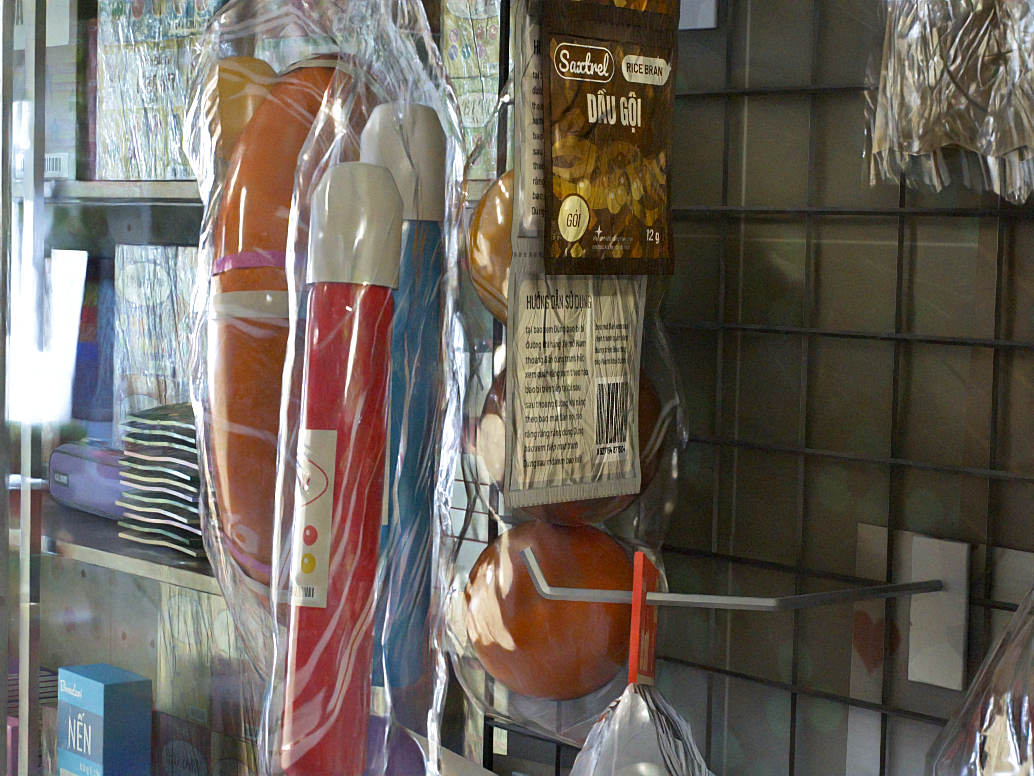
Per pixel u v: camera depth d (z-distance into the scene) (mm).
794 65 983
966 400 917
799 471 980
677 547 1035
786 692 995
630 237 855
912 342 929
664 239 874
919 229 933
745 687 1014
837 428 969
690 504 1038
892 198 943
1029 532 895
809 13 976
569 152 823
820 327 975
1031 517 894
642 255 863
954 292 920
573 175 825
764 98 997
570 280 850
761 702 1007
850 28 958
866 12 951
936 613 918
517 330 830
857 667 963
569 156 823
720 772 1027
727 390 1018
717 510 1020
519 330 831
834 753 975
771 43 993
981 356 910
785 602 859
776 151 992
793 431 989
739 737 1018
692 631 1039
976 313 912
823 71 970
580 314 855
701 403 1031
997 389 901
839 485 969
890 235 945
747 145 1005
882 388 950
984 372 909
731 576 1019
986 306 908
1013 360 899
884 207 947
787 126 987
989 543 905
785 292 990
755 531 1007
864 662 960
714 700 1029
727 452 1019
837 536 971
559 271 823
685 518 1040
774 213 985
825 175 971
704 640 1033
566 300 848
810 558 983
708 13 1007
